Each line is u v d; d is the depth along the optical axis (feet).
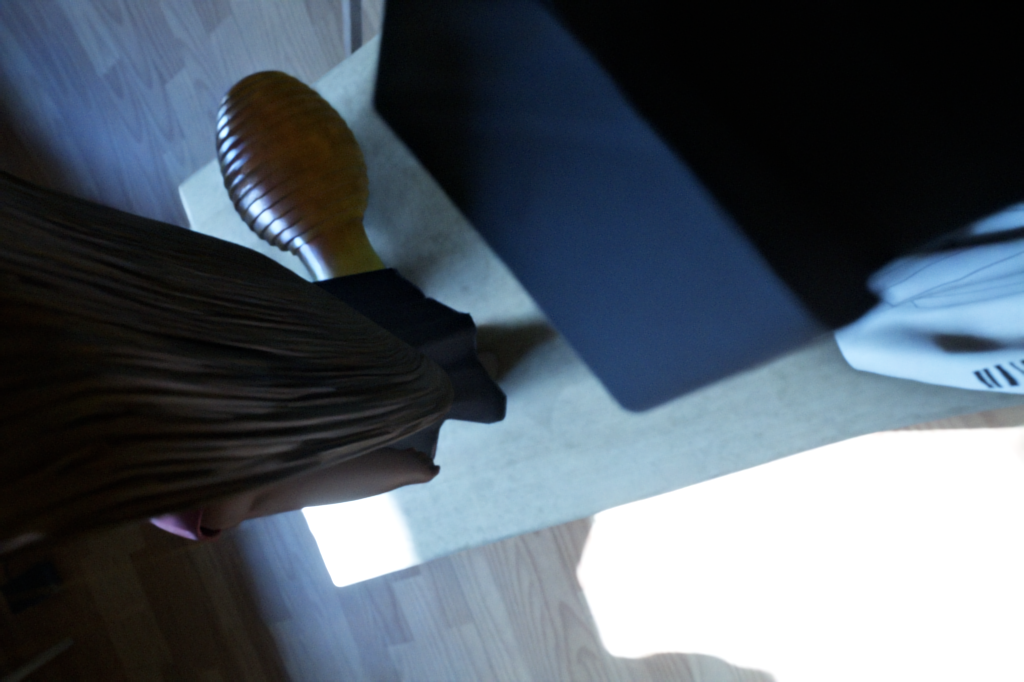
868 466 2.289
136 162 3.430
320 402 0.211
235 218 1.051
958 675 2.345
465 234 0.896
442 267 0.919
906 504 2.273
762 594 2.522
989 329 0.664
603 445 0.872
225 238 1.066
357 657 3.438
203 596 3.840
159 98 3.284
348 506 1.067
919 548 2.289
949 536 2.256
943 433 2.202
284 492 0.276
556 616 2.913
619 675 2.840
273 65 2.974
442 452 0.975
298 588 3.517
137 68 3.303
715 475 0.822
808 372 0.752
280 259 1.029
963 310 0.666
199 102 3.187
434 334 0.510
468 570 3.056
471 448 0.953
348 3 2.226
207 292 0.247
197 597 3.863
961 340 0.667
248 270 0.336
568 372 0.873
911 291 0.612
